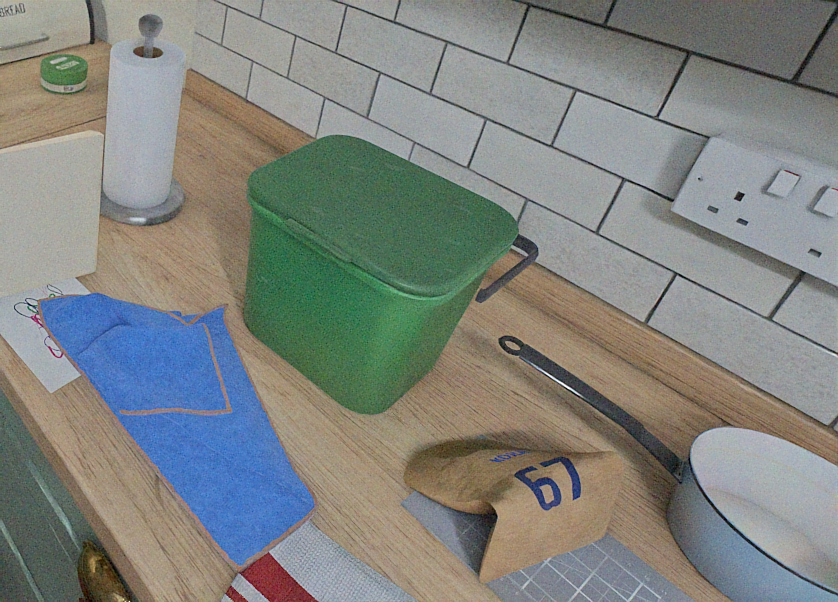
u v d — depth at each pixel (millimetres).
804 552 588
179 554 580
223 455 654
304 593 549
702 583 568
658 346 737
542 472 561
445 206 682
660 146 696
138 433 676
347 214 668
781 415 662
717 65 642
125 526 599
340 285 652
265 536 586
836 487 581
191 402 700
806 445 652
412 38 897
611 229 753
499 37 804
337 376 697
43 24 1431
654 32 677
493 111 831
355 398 691
